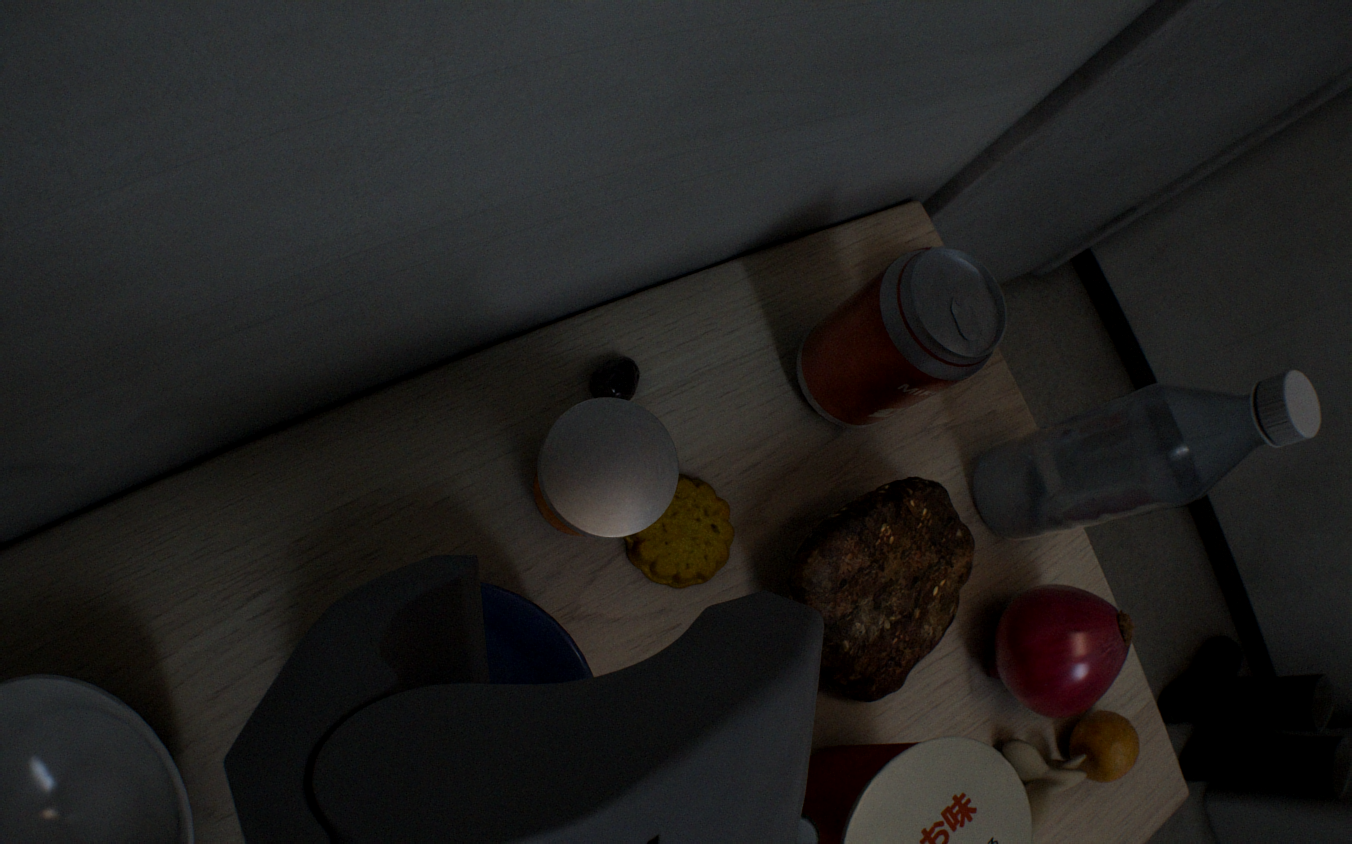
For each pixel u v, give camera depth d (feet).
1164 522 4.832
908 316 1.139
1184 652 4.640
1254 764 3.889
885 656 1.308
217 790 1.034
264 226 0.680
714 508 1.341
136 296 0.664
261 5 0.438
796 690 0.489
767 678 0.465
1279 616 4.496
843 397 1.353
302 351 0.991
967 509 1.543
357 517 1.202
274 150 0.586
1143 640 4.548
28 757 0.895
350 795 0.344
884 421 1.532
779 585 1.386
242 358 0.915
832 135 1.141
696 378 1.434
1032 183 2.185
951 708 1.428
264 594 1.130
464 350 1.323
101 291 0.623
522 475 1.299
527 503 1.290
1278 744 3.855
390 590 0.564
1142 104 1.804
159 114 0.475
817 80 0.935
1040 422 4.675
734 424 1.434
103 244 0.567
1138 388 5.000
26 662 0.983
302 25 0.474
